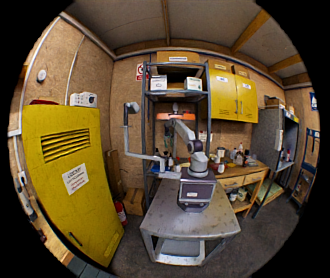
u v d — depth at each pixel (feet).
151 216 1.452
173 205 1.748
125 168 5.021
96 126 1.992
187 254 1.552
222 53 3.545
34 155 0.407
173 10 1.746
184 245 1.918
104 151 4.313
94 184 1.801
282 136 1.782
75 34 1.048
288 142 2.378
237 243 1.619
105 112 4.284
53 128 0.820
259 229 1.568
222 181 2.597
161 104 4.350
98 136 2.082
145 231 1.170
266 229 1.238
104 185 2.189
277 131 1.947
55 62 0.931
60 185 0.851
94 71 2.940
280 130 1.775
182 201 1.607
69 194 1.004
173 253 1.646
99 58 2.963
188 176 1.616
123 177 5.133
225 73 2.960
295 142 1.697
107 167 4.493
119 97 4.485
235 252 1.234
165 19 2.047
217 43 3.383
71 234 0.585
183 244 1.962
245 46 2.575
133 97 4.421
